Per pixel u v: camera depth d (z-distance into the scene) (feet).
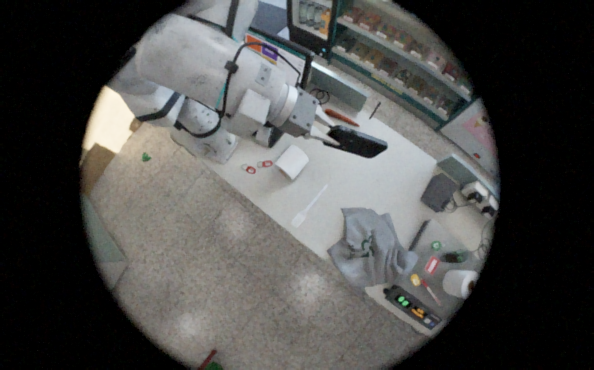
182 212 5.435
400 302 1.987
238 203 5.447
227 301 4.795
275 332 4.566
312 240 2.309
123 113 5.404
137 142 6.103
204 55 0.652
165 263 5.079
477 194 2.062
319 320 4.609
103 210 5.532
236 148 2.649
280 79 0.806
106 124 5.064
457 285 1.686
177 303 4.795
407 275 1.927
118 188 5.705
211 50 0.657
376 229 2.189
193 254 5.128
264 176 2.533
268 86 0.783
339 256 2.216
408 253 2.045
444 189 2.251
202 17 0.809
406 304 1.968
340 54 5.871
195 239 5.230
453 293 1.748
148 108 1.244
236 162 2.596
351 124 2.651
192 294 4.855
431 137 5.767
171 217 5.408
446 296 1.892
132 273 5.013
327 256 2.256
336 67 6.560
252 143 2.659
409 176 2.464
